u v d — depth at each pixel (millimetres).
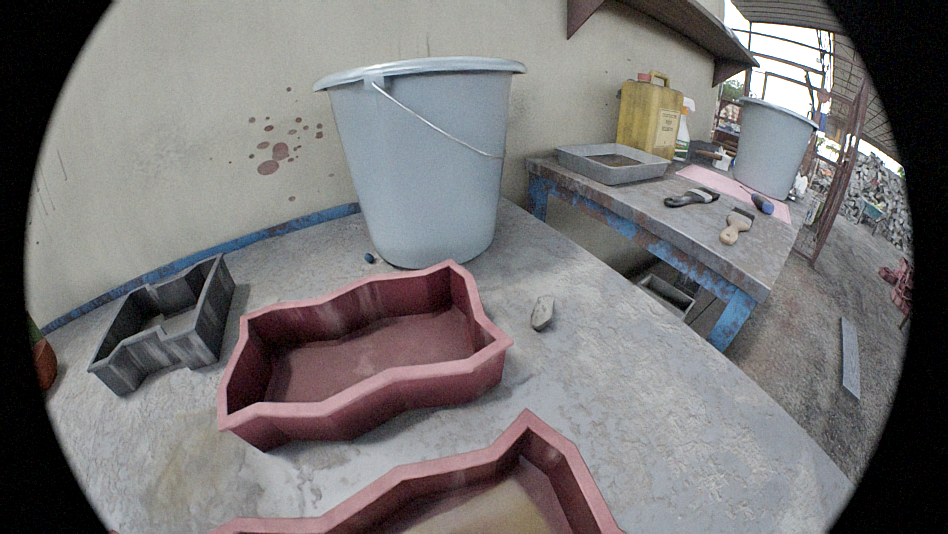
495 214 422
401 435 221
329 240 502
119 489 104
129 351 208
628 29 674
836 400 662
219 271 343
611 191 530
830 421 601
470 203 358
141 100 277
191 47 289
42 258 205
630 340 293
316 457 198
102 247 335
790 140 446
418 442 217
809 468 117
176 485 141
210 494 147
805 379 841
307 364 273
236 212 506
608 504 162
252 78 391
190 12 247
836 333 988
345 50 449
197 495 142
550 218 953
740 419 190
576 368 271
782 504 106
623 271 1416
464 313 324
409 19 464
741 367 1019
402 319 325
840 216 2923
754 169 576
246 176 483
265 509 152
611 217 540
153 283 409
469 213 367
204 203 457
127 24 169
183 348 234
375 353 288
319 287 390
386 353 288
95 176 269
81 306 299
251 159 472
